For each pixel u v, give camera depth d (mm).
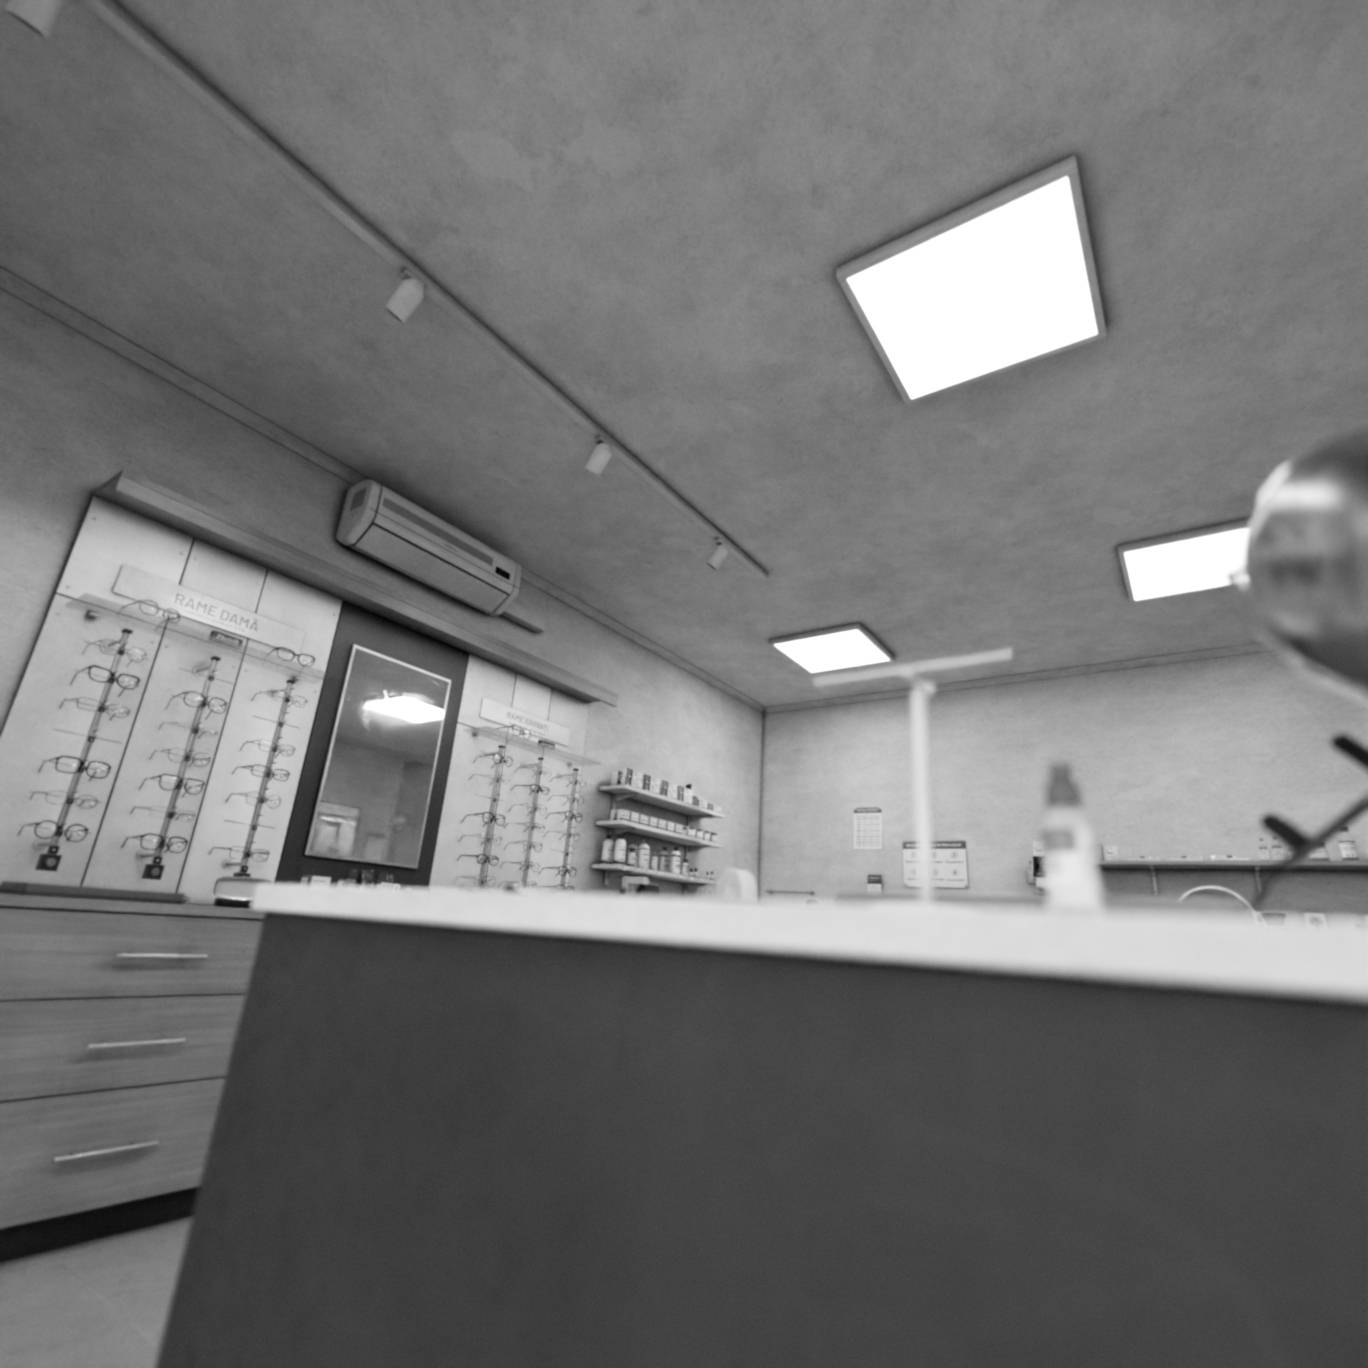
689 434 2753
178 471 2582
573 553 3694
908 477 2920
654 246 2005
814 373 2416
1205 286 2014
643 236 1978
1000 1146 373
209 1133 2032
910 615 4135
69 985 1827
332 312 2299
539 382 2493
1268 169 1709
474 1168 556
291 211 1974
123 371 2482
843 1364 382
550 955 578
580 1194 499
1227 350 2218
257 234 2048
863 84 1594
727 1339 418
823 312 2179
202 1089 2032
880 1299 382
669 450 2852
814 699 5688
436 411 2720
